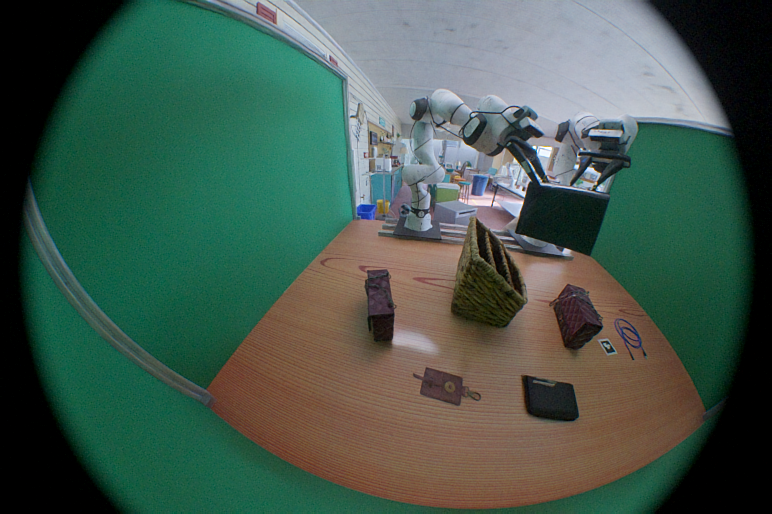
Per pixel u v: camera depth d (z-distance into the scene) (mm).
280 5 627
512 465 210
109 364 79
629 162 215
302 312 574
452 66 1829
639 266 501
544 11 457
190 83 189
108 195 117
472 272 443
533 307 566
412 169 847
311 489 151
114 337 125
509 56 1222
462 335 497
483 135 456
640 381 237
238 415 287
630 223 561
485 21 817
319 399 350
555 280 687
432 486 205
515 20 679
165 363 226
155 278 223
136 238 181
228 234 396
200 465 77
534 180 333
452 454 252
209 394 300
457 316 559
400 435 291
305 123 604
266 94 392
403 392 370
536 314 538
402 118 6715
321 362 431
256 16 213
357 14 950
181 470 53
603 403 246
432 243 984
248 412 299
